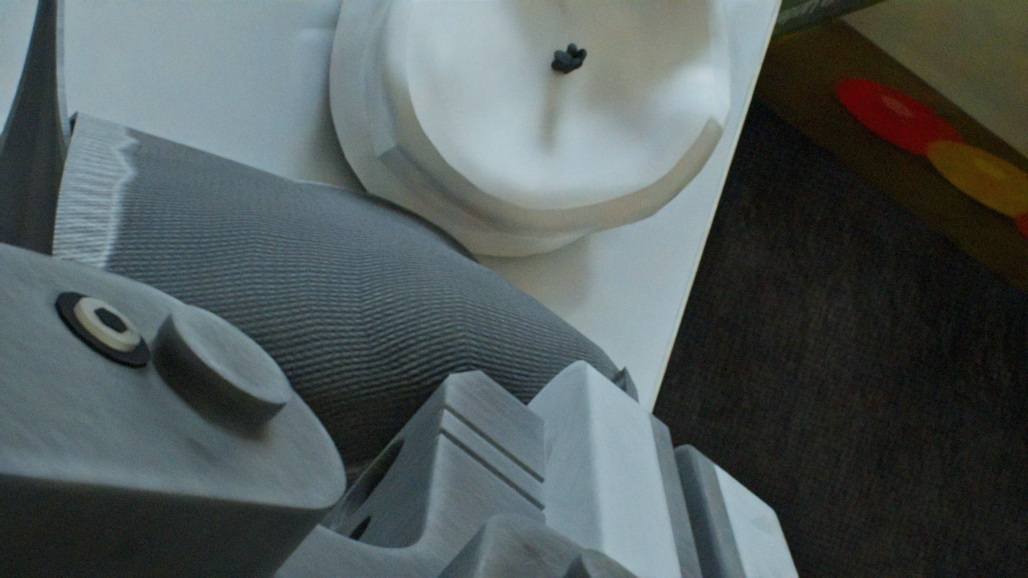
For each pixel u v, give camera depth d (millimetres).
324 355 119
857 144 643
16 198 226
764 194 664
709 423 658
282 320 120
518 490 93
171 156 143
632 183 344
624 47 348
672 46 351
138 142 147
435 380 118
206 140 394
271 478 58
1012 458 691
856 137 637
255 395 58
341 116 390
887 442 677
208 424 58
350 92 385
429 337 118
